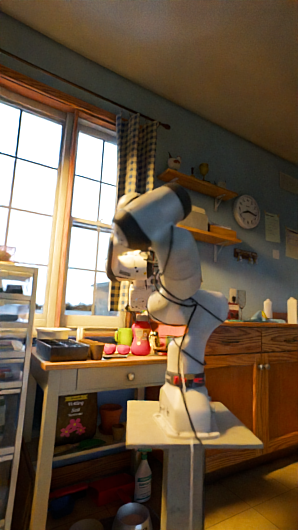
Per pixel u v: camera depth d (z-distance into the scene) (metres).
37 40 1.637
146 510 1.241
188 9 1.486
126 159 1.801
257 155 2.586
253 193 2.502
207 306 0.845
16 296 0.998
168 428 0.760
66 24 1.593
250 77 1.874
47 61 1.654
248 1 1.443
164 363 1.227
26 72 1.586
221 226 2.106
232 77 1.879
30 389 1.347
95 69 1.811
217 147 2.322
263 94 2.009
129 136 1.800
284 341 1.859
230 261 2.269
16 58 1.489
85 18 1.556
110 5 1.486
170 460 0.799
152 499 1.393
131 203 0.698
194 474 0.800
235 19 1.525
